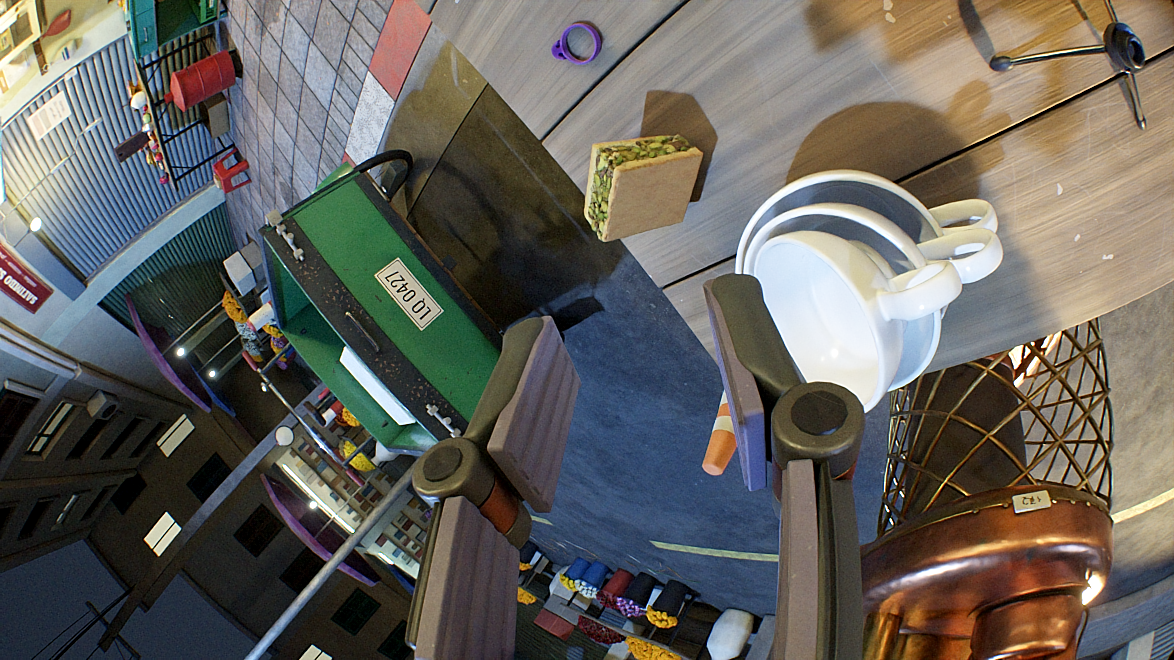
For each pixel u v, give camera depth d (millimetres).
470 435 78
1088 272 111
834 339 183
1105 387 238
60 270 1850
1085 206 99
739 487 1850
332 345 1777
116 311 3333
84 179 1728
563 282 1597
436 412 1013
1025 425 793
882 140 165
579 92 244
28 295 1431
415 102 1395
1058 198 111
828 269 170
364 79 1461
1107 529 117
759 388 67
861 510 1474
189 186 3422
